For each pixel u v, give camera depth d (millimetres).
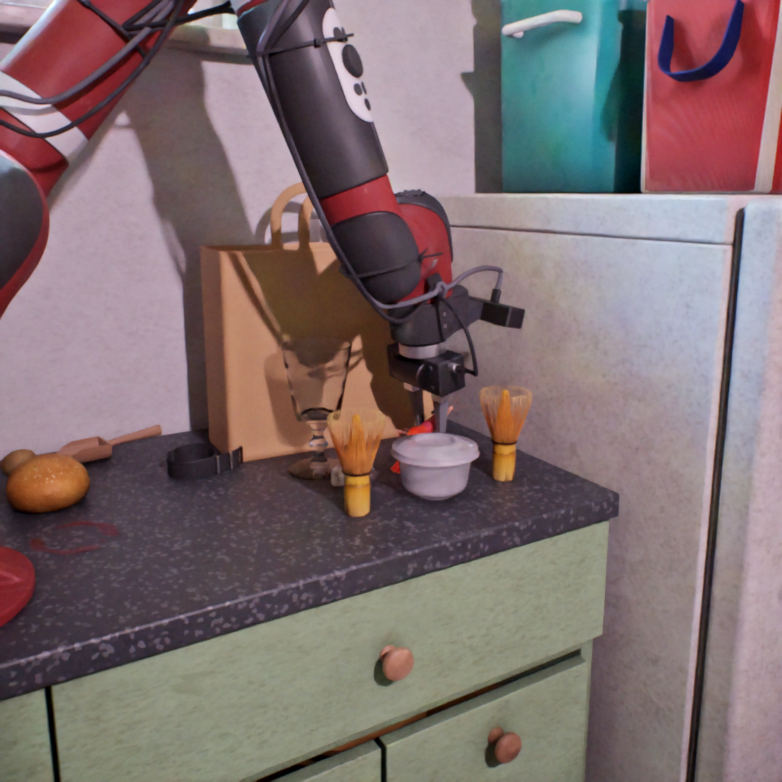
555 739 925
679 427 848
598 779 1021
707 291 799
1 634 605
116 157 1013
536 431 1057
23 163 753
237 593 667
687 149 899
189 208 1074
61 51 762
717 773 854
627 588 940
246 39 721
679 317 833
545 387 1032
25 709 593
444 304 930
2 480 928
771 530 797
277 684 708
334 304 1012
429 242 836
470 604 815
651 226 852
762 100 817
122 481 925
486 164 1321
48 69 757
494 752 844
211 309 997
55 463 844
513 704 876
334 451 1033
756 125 825
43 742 605
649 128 941
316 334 1008
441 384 942
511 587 842
